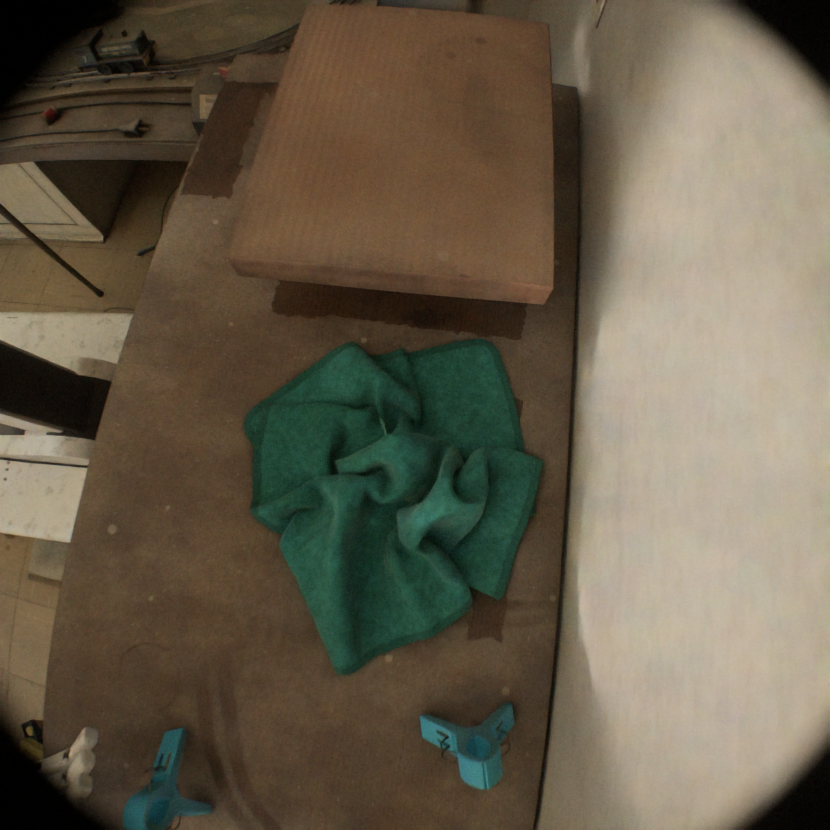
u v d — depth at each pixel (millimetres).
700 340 231
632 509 284
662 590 234
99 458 394
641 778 214
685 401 239
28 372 665
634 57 352
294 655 360
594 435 367
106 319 959
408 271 338
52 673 346
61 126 714
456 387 418
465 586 360
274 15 773
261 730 344
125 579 369
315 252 339
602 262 397
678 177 268
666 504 245
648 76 321
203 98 643
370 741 345
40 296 1385
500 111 381
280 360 422
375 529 384
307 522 375
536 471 389
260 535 383
